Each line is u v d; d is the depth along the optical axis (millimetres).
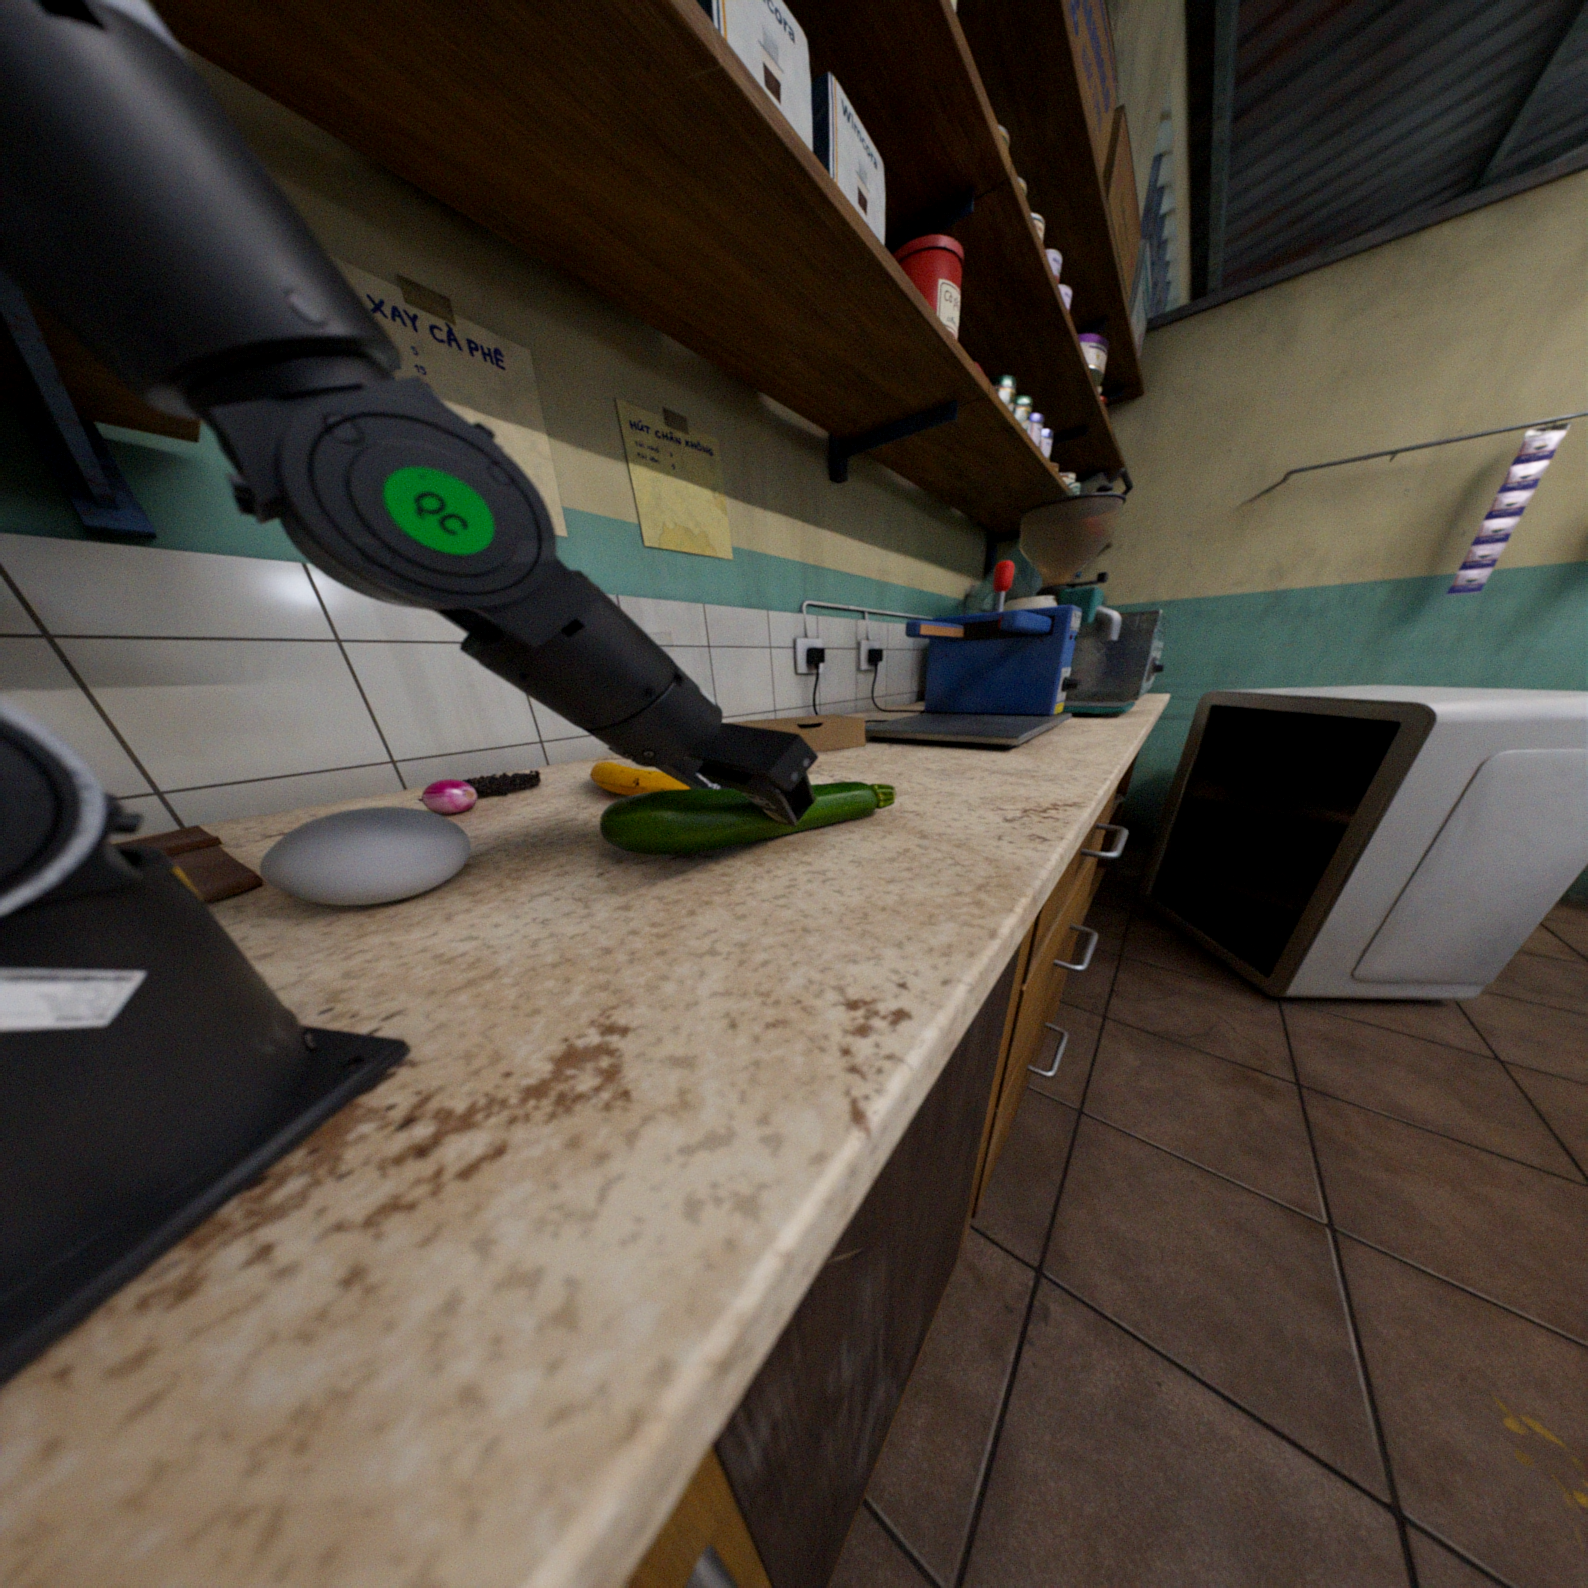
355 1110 123
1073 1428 490
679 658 714
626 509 611
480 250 447
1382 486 1360
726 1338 79
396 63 311
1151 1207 683
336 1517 63
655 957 184
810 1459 204
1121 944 1311
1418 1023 997
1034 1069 680
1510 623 1317
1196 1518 436
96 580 328
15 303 194
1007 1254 635
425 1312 83
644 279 489
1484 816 827
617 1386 73
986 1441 484
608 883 251
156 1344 80
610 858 286
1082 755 536
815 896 228
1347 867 906
